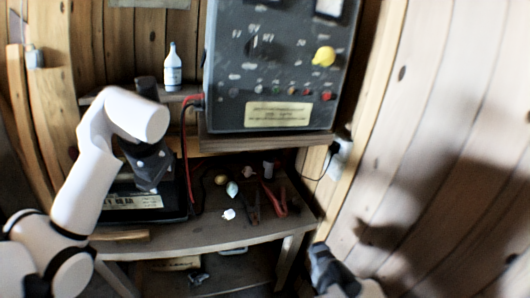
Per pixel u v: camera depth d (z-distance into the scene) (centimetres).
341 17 39.7
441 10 32.5
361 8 55.7
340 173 69.1
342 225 69.9
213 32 33.7
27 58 38.3
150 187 39.1
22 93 48.0
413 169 43.9
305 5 37.0
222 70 37.7
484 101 27.5
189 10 75.0
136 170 36.0
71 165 65.0
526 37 17.6
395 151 49.1
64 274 13.0
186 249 55.0
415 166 43.4
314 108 50.0
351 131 65.6
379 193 54.2
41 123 56.4
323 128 54.3
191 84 89.1
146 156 32.4
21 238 11.9
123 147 29.7
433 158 38.8
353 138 64.8
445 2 31.1
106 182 23.3
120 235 48.8
